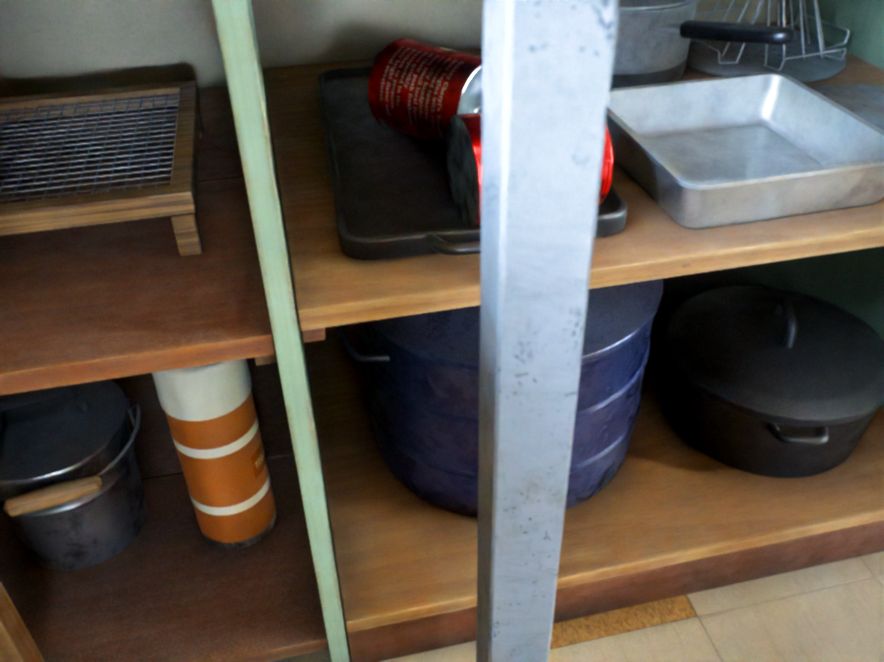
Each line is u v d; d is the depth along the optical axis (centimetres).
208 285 64.8
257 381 115.6
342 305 59.8
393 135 81.1
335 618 80.8
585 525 92.0
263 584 88.1
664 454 100.7
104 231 72.2
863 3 99.8
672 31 87.4
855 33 101.9
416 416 86.7
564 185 27.0
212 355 59.3
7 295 64.2
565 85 24.9
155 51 100.2
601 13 23.8
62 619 85.0
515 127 25.5
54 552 87.7
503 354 30.9
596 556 88.5
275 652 82.1
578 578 87.1
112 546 90.6
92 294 64.1
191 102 80.9
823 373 92.6
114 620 84.8
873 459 99.4
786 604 93.0
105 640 83.0
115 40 98.5
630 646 89.1
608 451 90.7
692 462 99.5
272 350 60.3
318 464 67.9
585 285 29.6
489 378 33.3
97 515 86.8
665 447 101.7
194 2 98.0
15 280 65.9
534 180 26.7
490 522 37.4
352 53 105.8
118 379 116.5
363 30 104.4
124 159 84.3
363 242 63.1
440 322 80.8
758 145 80.5
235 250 69.2
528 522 37.1
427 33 106.5
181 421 80.1
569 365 31.8
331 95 90.7
